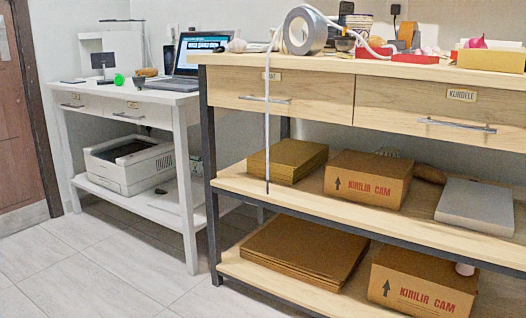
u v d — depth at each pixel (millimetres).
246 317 1245
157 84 1417
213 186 1254
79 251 1604
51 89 1722
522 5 1055
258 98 992
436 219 966
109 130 2117
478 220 902
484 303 1121
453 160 1316
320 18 917
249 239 1450
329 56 984
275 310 1280
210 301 1323
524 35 1075
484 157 1249
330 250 1362
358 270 1331
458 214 938
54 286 1358
